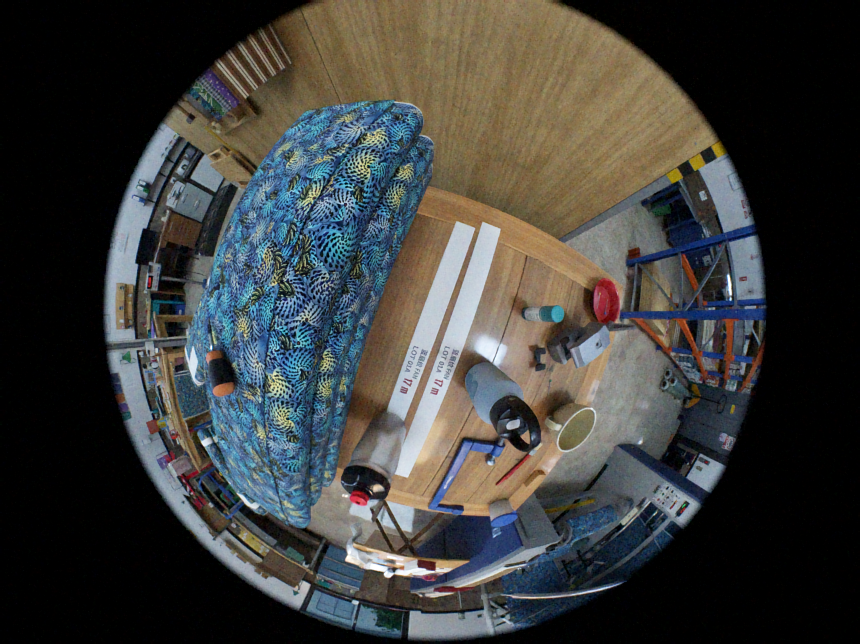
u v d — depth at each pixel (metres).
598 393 1.110
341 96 0.304
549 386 0.338
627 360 1.117
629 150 0.173
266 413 0.126
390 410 0.336
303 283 0.133
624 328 0.214
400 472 0.331
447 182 0.731
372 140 0.134
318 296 0.145
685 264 0.515
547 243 0.344
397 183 0.206
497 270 0.342
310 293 0.138
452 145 0.498
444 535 0.896
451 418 0.336
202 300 0.359
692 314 0.382
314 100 0.299
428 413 0.335
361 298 0.229
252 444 0.122
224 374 0.107
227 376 0.110
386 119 0.134
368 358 0.338
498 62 0.142
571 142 0.281
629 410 1.105
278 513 0.117
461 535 0.748
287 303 0.129
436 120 0.399
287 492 0.125
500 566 0.309
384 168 0.156
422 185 0.293
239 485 0.117
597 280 0.343
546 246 0.344
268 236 0.127
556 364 0.339
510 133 0.360
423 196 0.345
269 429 0.125
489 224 0.344
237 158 0.579
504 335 0.340
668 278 1.141
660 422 1.095
